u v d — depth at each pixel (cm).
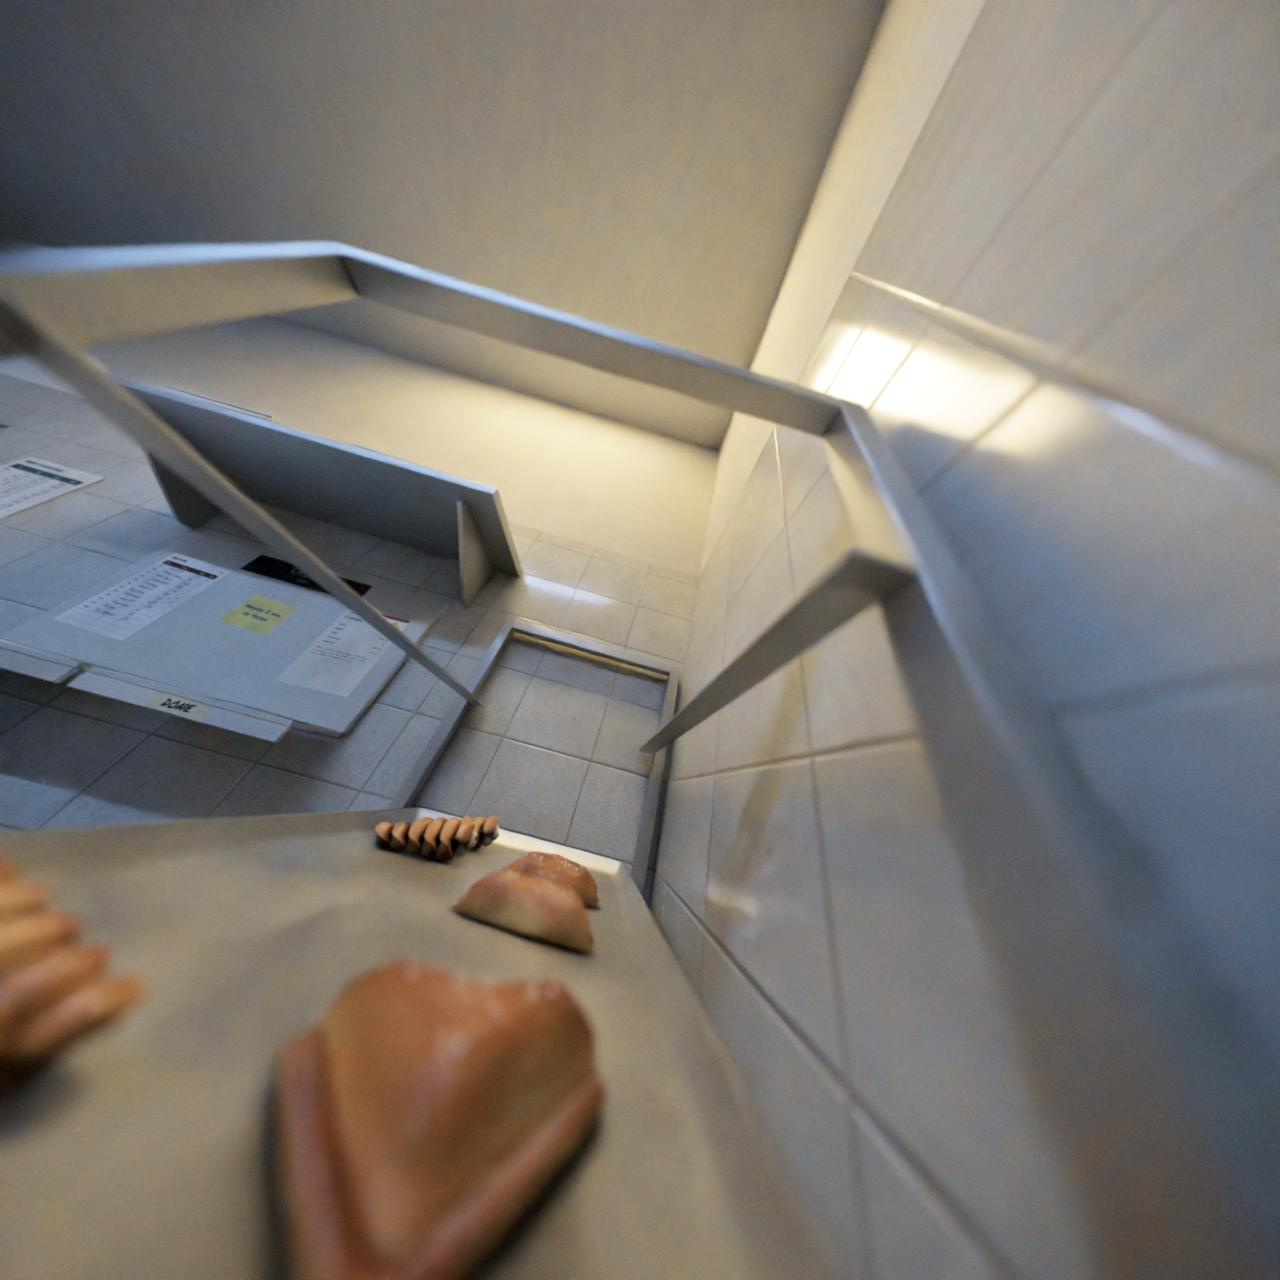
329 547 78.5
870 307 32.1
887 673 17.1
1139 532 9.5
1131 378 10.6
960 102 26.2
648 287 111.3
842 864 16.5
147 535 71.3
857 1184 11.8
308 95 93.7
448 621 72.7
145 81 98.5
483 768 57.0
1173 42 12.2
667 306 114.3
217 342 125.2
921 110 33.4
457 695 63.5
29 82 104.3
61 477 75.5
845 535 24.9
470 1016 9.5
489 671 66.0
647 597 88.5
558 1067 10.7
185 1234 6.5
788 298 81.1
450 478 60.8
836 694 20.7
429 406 126.7
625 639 78.9
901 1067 11.5
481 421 127.4
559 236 105.9
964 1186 9.2
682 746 57.6
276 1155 7.9
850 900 15.5
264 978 13.2
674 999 17.7
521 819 53.6
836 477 20.7
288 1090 8.8
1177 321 9.9
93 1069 8.8
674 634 82.7
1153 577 9.0
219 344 124.6
